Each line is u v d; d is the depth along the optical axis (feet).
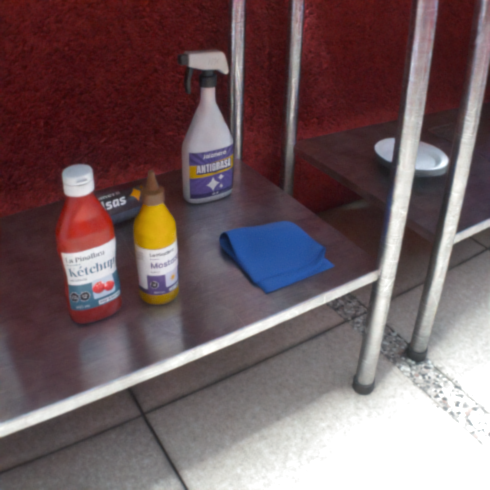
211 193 3.364
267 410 3.145
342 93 4.634
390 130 4.626
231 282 2.706
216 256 2.895
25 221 3.146
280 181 4.412
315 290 2.671
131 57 3.432
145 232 2.340
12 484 2.600
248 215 3.272
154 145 3.831
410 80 2.314
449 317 3.900
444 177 3.858
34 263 2.782
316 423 3.069
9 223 3.122
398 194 2.586
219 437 2.967
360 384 3.235
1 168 3.246
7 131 3.166
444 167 3.800
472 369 3.441
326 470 2.795
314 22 4.129
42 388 2.060
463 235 3.232
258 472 2.779
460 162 2.800
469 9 5.114
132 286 2.650
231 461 2.834
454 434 2.984
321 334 3.721
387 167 3.835
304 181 4.841
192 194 3.324
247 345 3.611
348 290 2.758
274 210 3.334
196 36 3.628
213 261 2.855
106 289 2.365
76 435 2.918
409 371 3.436
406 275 4.338
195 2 3.505
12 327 2.351
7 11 2.839
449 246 3.064
